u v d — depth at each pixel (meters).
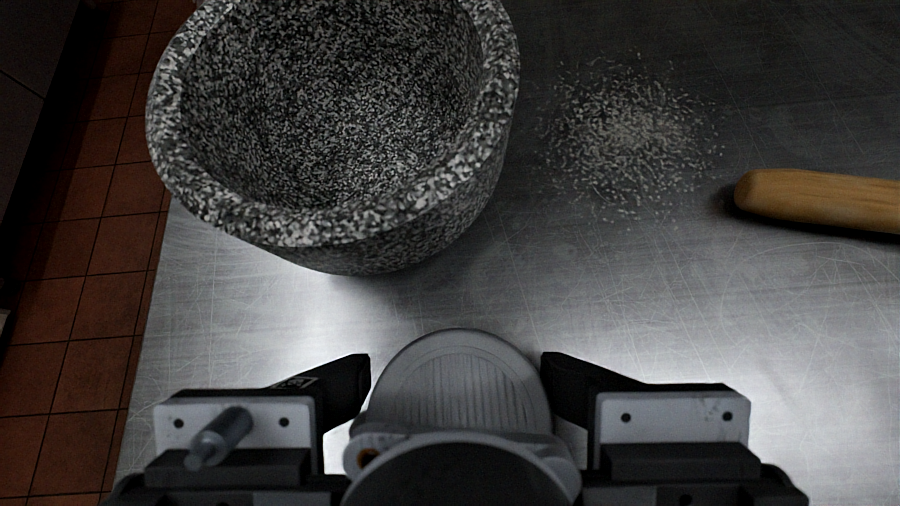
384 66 0.219
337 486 0.099
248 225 0.128
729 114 0.246
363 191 0.218
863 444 0.183
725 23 0.270
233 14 0.168
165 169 0.138
